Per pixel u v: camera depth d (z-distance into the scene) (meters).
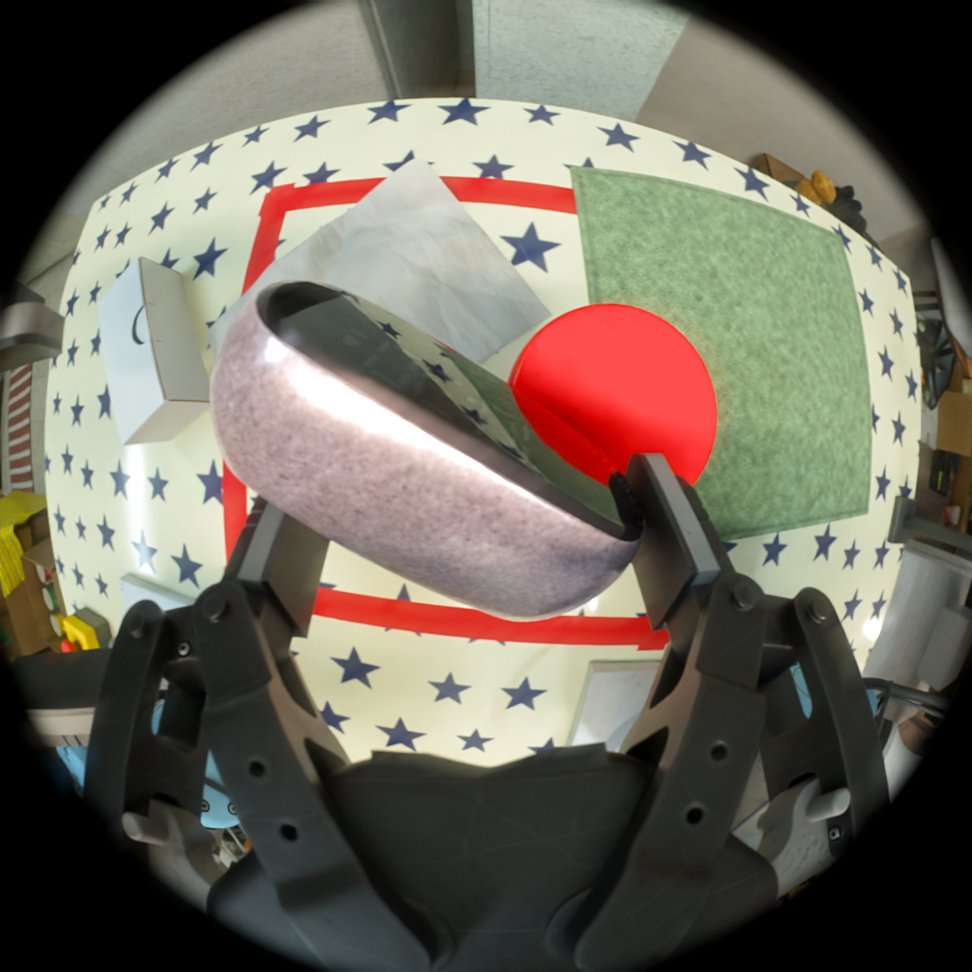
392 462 0.060
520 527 0.066
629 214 0.263
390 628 0.316
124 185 0.240
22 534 0.636
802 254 0.262
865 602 0.321
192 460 0.296
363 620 0.315
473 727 0.332
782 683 0.062
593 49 0.196
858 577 0.315
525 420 0.077
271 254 0.270
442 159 0.259
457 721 0.331
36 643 0.639
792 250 0.262
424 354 0.071
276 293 0.057
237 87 0.298
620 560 0.073
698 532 0.071
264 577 0.061
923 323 0.748
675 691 0.052
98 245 0.254
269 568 0.063
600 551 0.070
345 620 0.316
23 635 0.573
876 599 0.321
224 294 0.275
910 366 0.277
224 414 0.058
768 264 0.266
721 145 0.583
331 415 0.056
